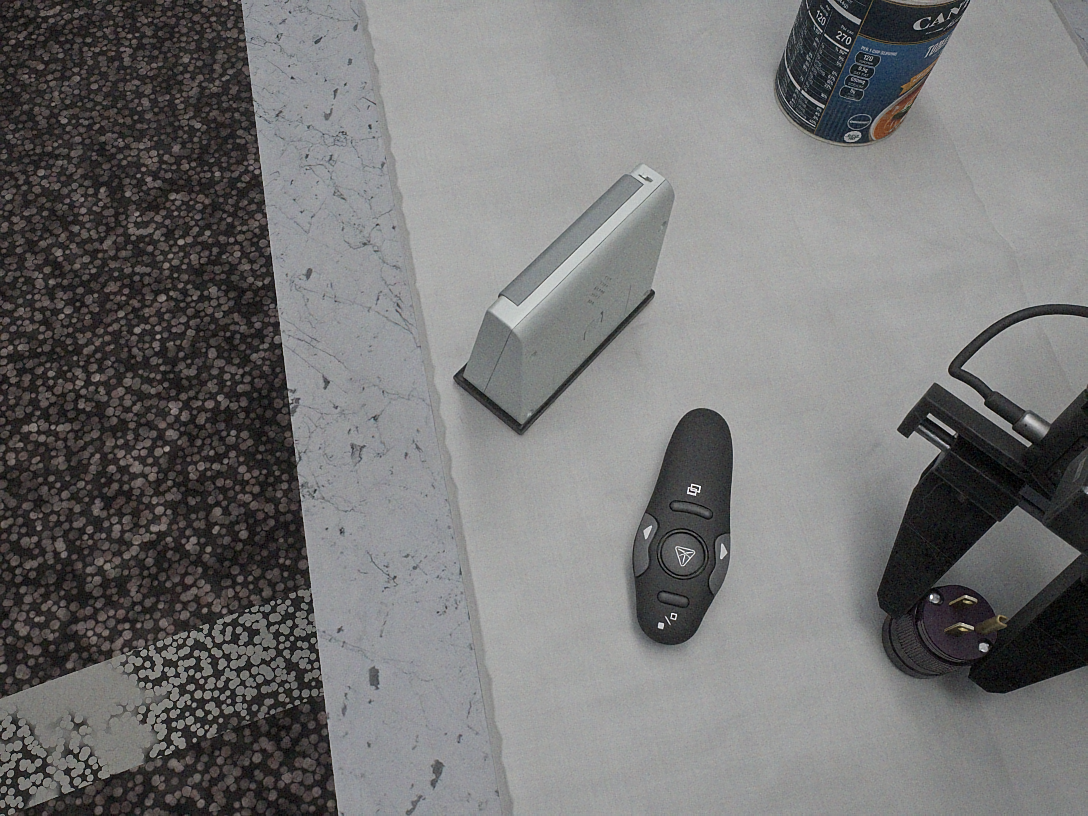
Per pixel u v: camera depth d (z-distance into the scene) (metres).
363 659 0.453
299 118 0.583
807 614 0.467
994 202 0.572
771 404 0.513
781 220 0.562
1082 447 0.367
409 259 0.543
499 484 0.490
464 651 0.456
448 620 0.461
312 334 0.523
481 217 0.556
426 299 0.533
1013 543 0.485
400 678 0.450
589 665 0.454
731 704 0.449
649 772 0.435
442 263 0.543
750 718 0.446
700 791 0.433
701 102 0.597
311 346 0.520
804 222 0.562
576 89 0.598
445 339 0.523
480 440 0.499
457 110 0.588
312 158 0.571
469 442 0.499
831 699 0.451
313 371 0.513
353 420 0.503
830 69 0.540
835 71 0.539
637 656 0.456
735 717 0.446
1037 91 0.609
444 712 0.444
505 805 0.428
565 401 0.510
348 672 0.450
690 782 0.434
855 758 0.441
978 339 0.407
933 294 0.543
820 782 0.436
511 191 0.565
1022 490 0.393
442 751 0.437
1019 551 0.484
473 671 0.452
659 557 0.453
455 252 0.546
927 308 0.541
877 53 0.516
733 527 0.484
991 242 0.554
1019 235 0.560
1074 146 0.592
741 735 0.443
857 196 0.571
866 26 0.504
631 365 0.520
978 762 0.442
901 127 0.594
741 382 0.518
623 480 0.493
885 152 0.585
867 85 0.538
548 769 0.435
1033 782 0.439
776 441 0.504
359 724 0.441
